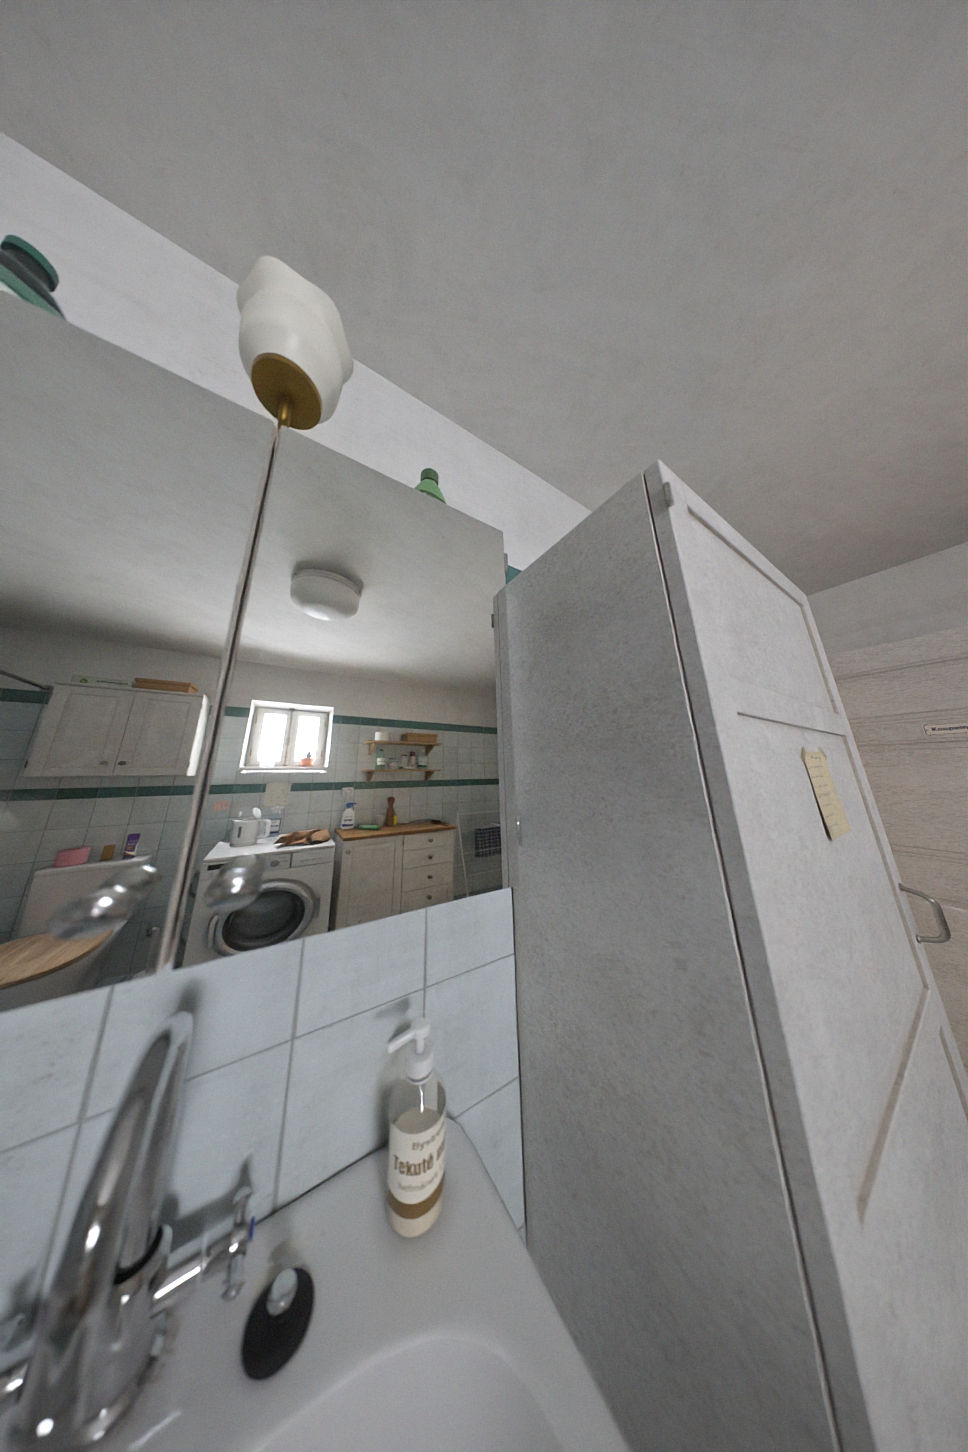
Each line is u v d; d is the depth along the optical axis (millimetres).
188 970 307
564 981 406
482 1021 441
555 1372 218
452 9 332
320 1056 343
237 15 334
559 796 452
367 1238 281
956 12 335
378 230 467
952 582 1138
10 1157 238
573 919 406
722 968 271
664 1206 285
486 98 376
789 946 270
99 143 401
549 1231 380
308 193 437
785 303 544
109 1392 204
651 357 613
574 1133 368
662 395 676
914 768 1062
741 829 273
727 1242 247
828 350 605
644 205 448
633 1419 285
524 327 570
